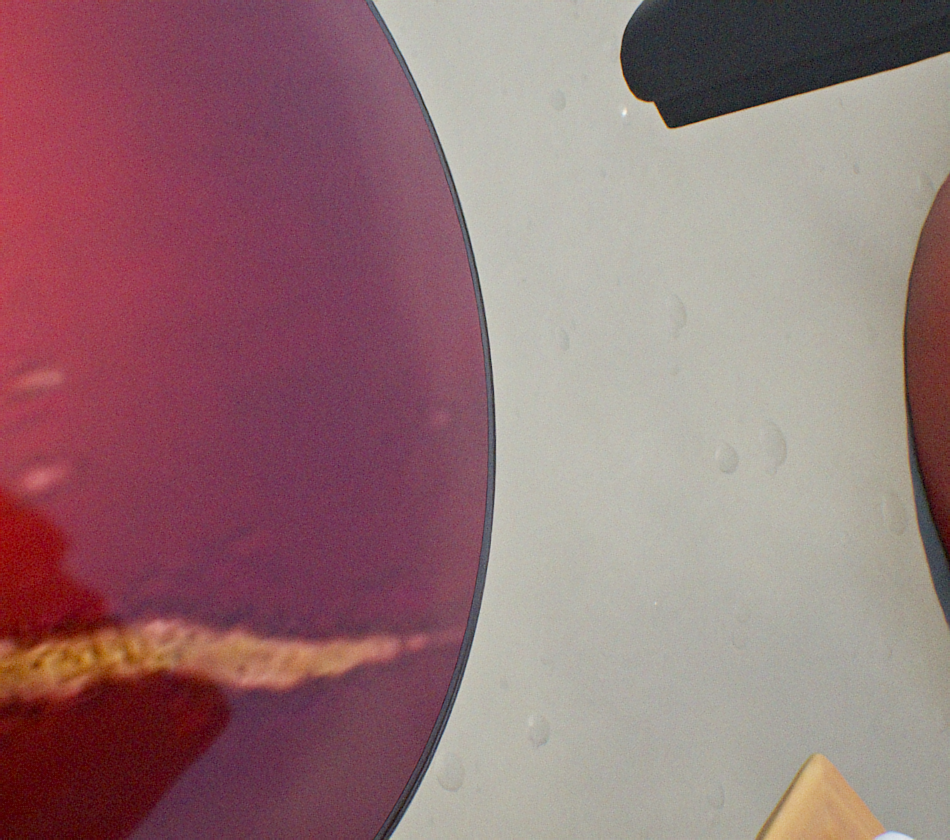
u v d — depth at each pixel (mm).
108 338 174
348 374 184
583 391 340
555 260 343
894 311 370
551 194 346
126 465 173
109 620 170
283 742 175
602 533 336
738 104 83
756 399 354
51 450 170
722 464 348
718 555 344
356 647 179
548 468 335
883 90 380
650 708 333
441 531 186
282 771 174
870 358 365
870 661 352
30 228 174
